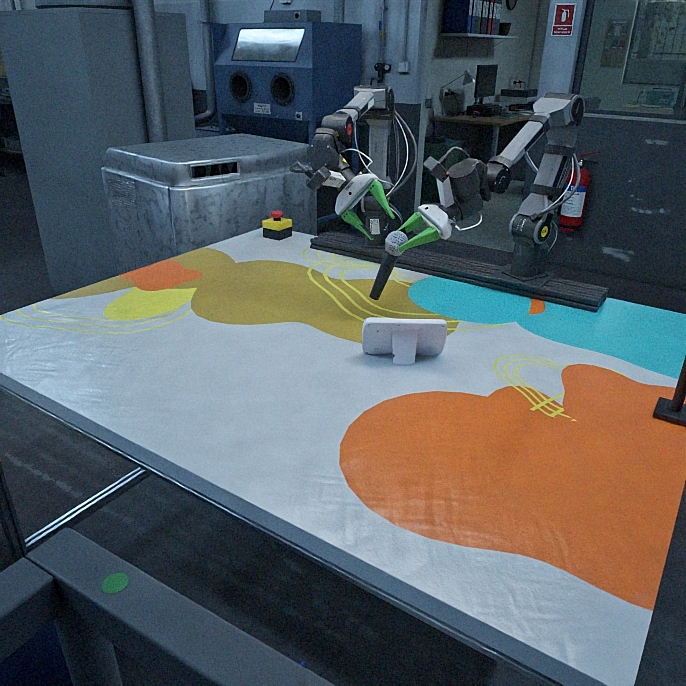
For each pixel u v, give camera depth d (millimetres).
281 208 2622
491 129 6946
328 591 1686
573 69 3772
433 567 716
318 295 1490
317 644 1535
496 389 1092
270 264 1695
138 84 2939
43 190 3261
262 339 1264
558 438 957
